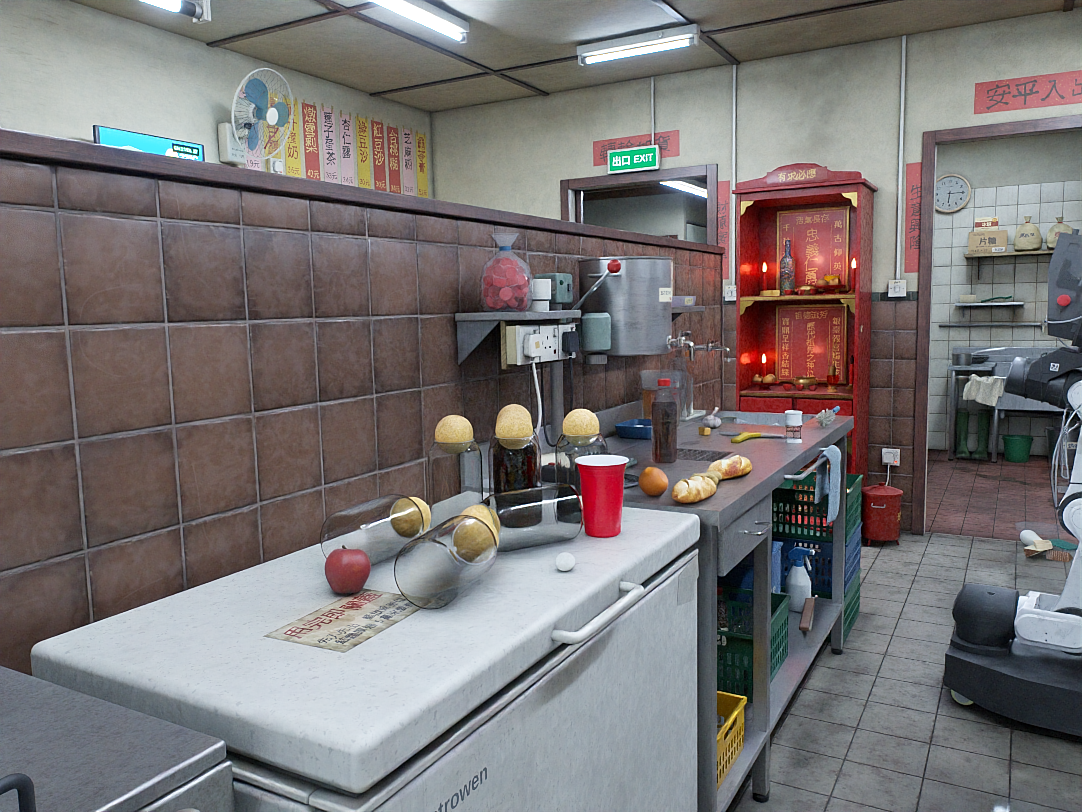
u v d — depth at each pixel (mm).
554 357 1991
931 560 4138
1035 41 4086
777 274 4776
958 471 6240
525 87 5170
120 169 1199
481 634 1065
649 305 2235
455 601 1187
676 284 3156
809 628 2667
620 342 2238
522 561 1367
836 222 4591
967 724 2541
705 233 7541
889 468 4628
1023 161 6630
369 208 1667
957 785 2225
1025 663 2558
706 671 1733
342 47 4341
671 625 1548
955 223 6908
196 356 1330
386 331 1726
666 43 4152
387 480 1746
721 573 1734
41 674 1058
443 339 1897
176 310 1295
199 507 1346
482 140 5654
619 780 1365
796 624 2853
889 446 4615
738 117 4815
